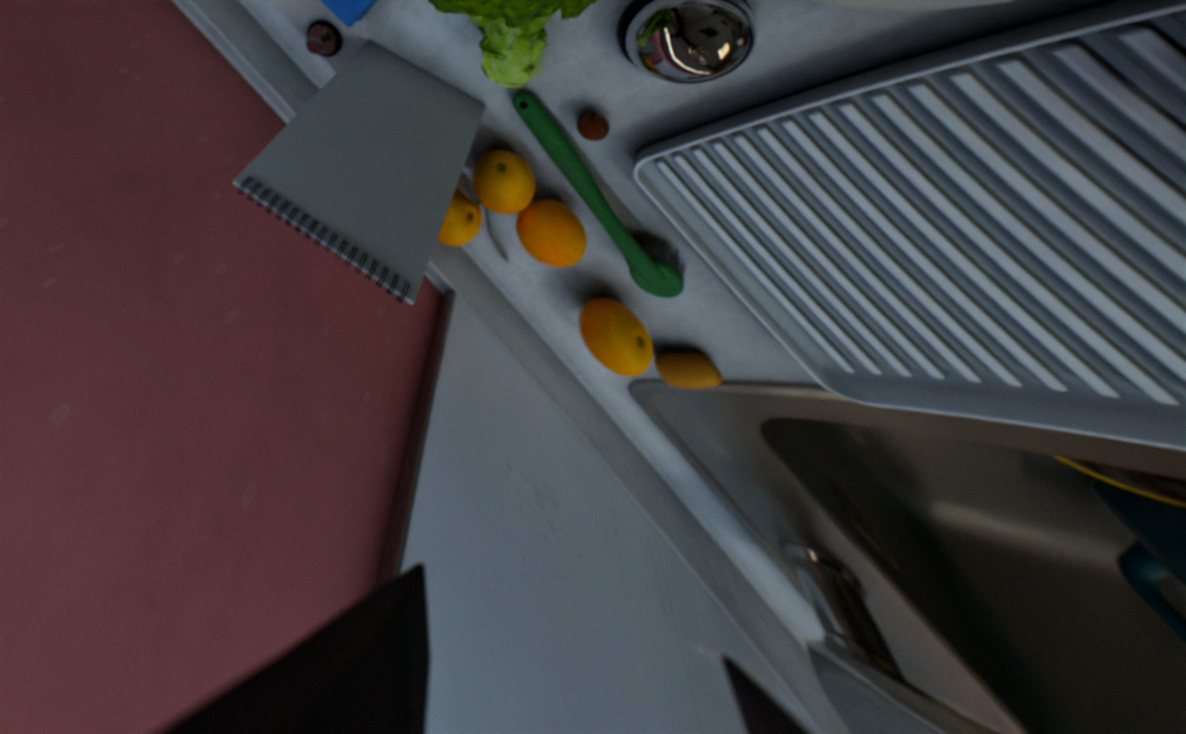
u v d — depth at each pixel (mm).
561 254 361
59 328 240
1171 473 321
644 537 451
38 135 281
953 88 263
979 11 249
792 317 365
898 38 264
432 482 323
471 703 279
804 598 502
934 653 462
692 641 426
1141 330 281
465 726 272
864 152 292
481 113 384
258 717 51
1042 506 521
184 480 244
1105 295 279
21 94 288
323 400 312
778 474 448
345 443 308
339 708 56
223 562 240
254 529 254
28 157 272
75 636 204
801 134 293
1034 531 534
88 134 301
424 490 316
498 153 381
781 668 491
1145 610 500
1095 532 513
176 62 383
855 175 300
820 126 287
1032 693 492
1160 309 274
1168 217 259
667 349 438
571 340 491
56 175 276
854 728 416
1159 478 392
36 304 240
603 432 490
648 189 346
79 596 208
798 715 476
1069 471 495
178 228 306
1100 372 305
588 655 346
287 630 247
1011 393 324
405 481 316
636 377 473
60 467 219
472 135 359
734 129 297
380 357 362
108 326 253
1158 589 476
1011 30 244
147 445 240
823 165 296
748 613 500
